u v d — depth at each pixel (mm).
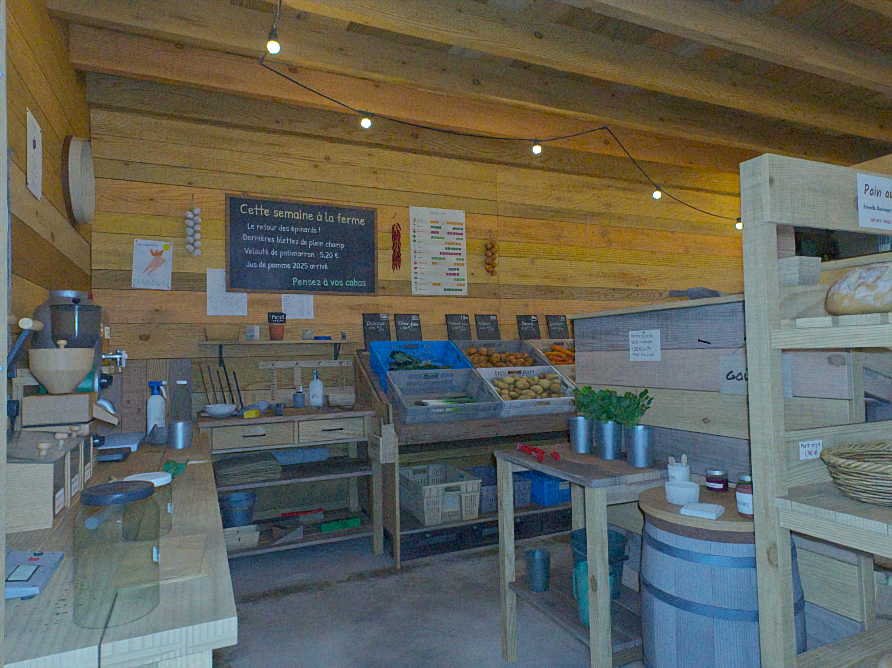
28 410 1537
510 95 3340
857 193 1261
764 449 1154
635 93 3741
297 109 3755
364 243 3995
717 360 1735
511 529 2167
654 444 1975
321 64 2895
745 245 1190
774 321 1155
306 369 3805
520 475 3917
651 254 5120
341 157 3964
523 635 2344
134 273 3404
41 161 2253
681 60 3277
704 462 1783
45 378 1578
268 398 3697
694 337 1814
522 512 3564
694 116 3962
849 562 1395
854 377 1408
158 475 1062
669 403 1911
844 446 1226
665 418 1928
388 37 3017
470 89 3230
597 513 1666
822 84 3692
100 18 2483
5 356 589
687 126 3930
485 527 3437
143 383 3361
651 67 3179
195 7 2643
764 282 1151
